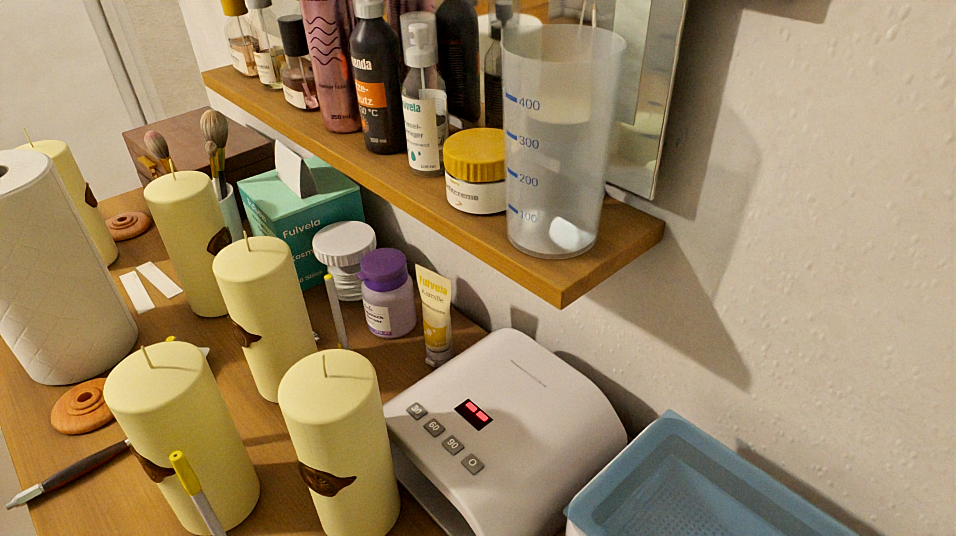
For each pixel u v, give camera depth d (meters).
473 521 0.447
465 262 0.705
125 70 1.819
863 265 0.361
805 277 0.392
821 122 0.343
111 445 0.581
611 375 0.590
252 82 0.716
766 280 0.414
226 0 0.680
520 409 0.513
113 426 0.613
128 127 1.852
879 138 0.325
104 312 0.651
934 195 0.317
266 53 0.661
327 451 0.421
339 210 0.755
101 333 0.653
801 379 0.428
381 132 0.540
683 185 0.432
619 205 0.477
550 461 0.487
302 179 0.778
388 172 0.529
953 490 0.379
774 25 0.340
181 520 0.508
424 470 0.480
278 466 0.571
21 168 0.573
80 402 0.617
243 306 0.546
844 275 0.372
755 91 0.364
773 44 0.344
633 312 0.528
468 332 0.711
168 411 0.422
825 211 0.364
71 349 0.635
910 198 0.326
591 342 0.591
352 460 0.434
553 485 0.483
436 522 0.517
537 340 0.662
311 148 0.596
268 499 0.543
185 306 0.761
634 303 0.522
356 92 0.575
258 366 0.597
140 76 1.853
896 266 0.347
